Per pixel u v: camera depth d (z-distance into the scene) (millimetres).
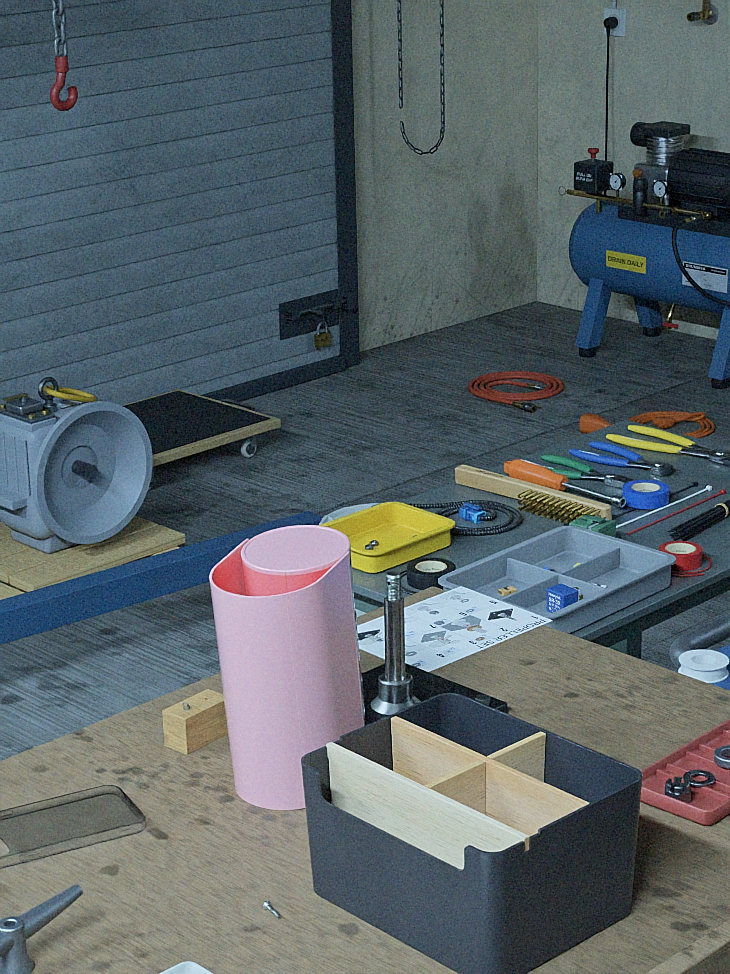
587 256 6307
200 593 4645
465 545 2531
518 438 5633
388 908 1597
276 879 1693
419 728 1679
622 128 6569
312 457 5520
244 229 5905
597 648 2111
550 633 2150
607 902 1600
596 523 2513
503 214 6799
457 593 2255
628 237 6198
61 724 4031
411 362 6352
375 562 2442
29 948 1602
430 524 2550
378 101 6284
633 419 5738
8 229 5336
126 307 5666
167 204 5687
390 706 1953
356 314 6288
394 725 1697
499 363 6321
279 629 1736
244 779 1811
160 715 1987
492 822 1529
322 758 1655
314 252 6119
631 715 1964
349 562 1795
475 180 6668
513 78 6686
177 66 5603
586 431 5646
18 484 4546
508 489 2679
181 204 5722
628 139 6563
